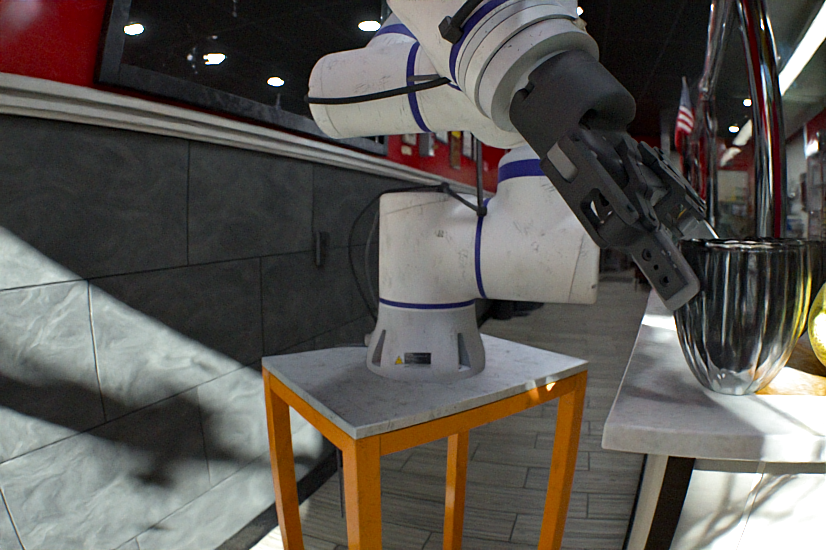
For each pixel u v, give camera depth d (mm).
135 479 888
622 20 3517
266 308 1419
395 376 740
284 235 1502
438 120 471
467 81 316
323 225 1738
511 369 793
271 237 1435
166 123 970
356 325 2029
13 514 558
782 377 235
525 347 932
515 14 282
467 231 710
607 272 9326
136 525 864
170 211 1030
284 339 1515
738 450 174
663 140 6419
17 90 593
